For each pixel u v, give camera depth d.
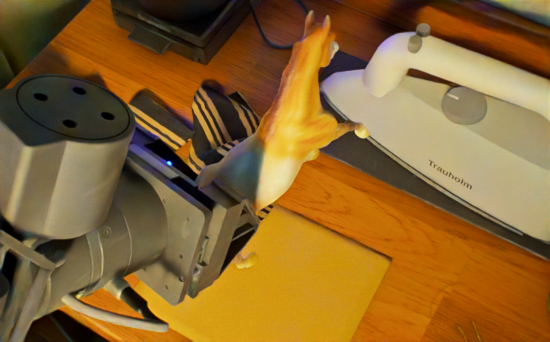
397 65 0.666
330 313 0.674
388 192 0.738
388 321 0.667
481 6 0.771
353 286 0.687
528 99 0.613
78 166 0.337
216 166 0.537
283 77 0.511
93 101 0.362
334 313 0.673
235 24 0.853
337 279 0.691
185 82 0.825
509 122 0.674
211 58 0.837
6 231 0.337
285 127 0.524
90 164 0.339
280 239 0.716
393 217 0.723
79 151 0.332
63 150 0.330
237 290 0.690
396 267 0.695
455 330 0.660
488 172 0.669
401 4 0.823
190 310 0.681
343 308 0.676
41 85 0.356
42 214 0.346
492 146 0.663
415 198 0.733
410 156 0.722
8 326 0.388
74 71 0.840
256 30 0.861
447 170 0.697
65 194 0.344
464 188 0.696
